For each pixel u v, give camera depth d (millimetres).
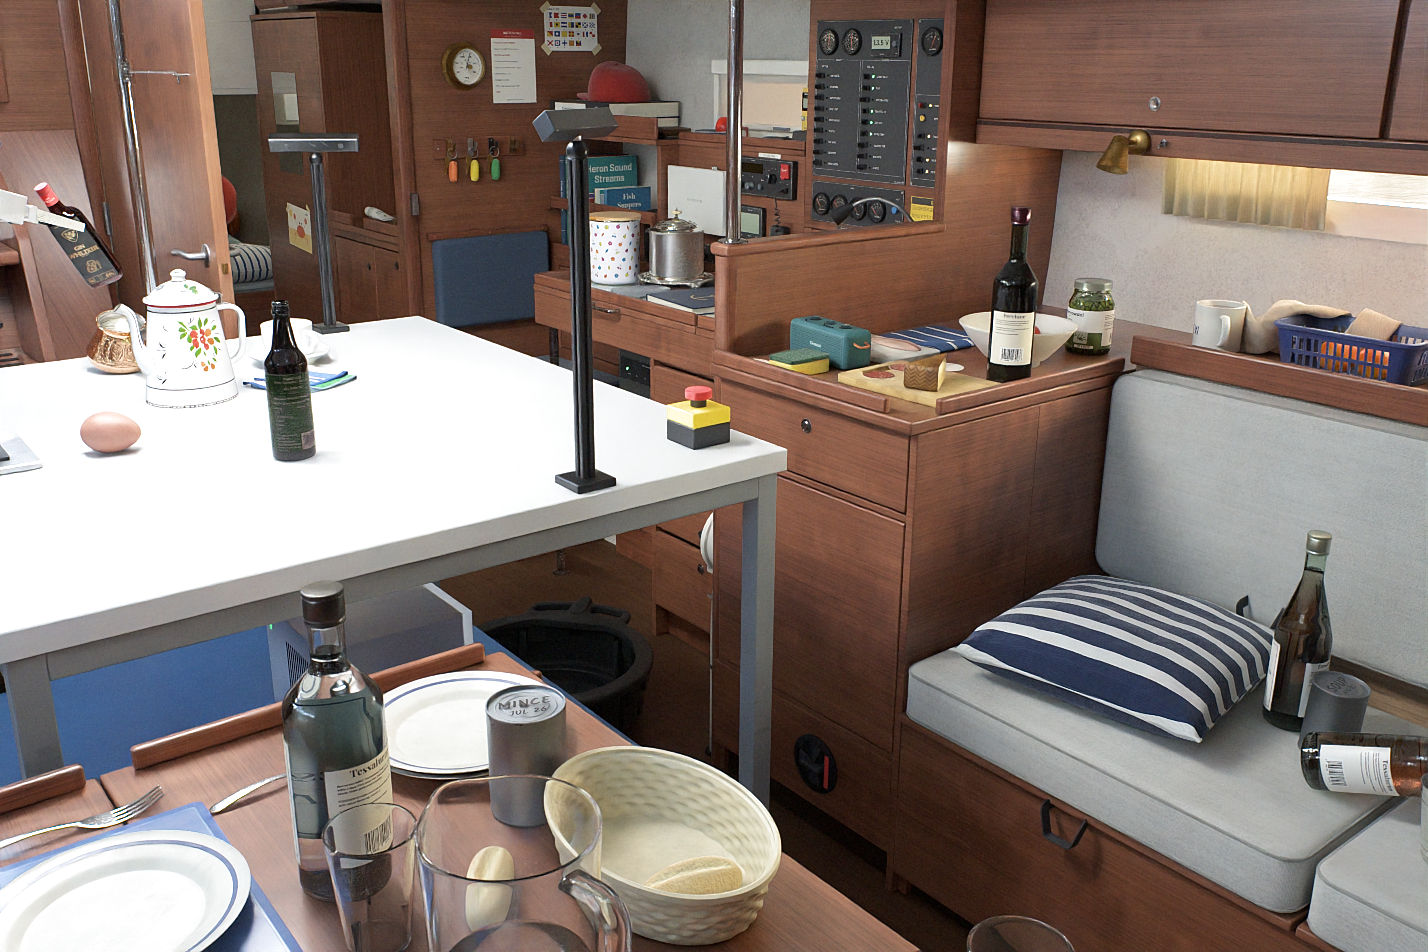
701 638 3109
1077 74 2405
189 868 1082
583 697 2566
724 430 1866
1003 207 2733
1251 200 2431
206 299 2034
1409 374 2000
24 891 1045
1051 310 2820
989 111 2581
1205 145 2229
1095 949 1876
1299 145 2100
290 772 1034
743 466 1803
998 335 2139
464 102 3727
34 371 2269
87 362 2337
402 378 2235
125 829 1151
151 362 2033
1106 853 1826
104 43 2900
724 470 1783
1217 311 2207
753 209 3306
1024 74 2498
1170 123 2274
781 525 2271
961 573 2122
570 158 1554
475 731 1311
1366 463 1916
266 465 1761
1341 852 1592
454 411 2031
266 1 4419
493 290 3884
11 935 1000
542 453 1821
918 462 1984
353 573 1469
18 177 3011
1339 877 1543
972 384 2125
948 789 2059
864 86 2923
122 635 1333
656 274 3258
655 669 3027
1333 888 1537
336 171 4242
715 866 1068
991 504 2128
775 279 2377
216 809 1187
